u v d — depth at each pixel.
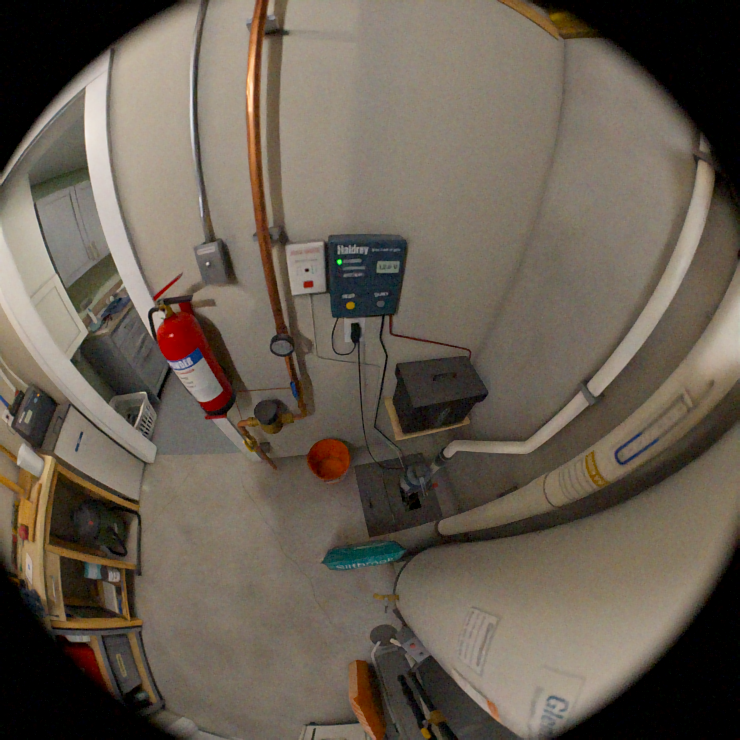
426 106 0.295
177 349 0.490
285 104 0.255
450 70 0.203
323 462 1.489
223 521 1.128
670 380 0.165
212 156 0.299
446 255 0.638
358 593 0.932
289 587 0.918
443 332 0.895
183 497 1.169
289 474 1.414
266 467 1.427
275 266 0.565
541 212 0.513
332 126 0.322
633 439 0.226
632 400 0.330
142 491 1.099
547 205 0.478
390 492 1.378
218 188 0.364
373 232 0.552
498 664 0.110
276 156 0.351
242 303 0.621
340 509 1.287
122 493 0.899
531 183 0.450
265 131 0.296
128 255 0.366
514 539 0.427
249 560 0.992
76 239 0.583
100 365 1.132
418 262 0.644
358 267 0.565
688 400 0.113
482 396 0.895
